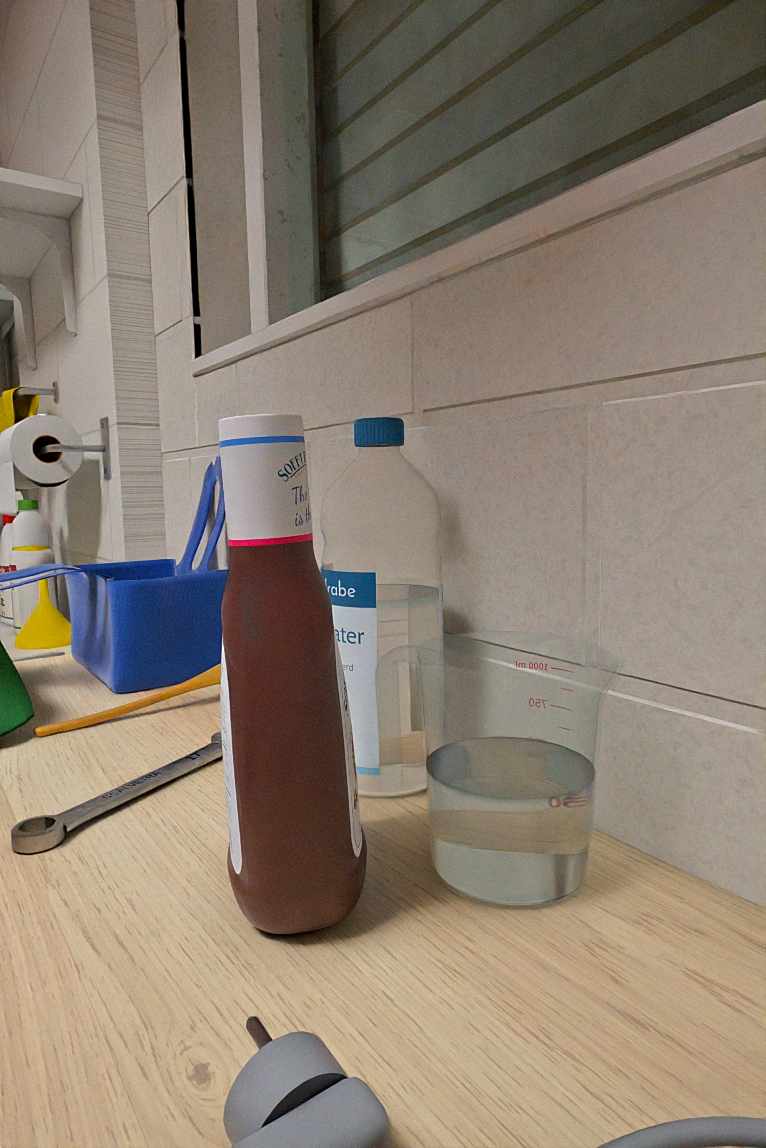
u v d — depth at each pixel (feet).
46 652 3.903
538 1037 0.898
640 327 1.273
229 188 3.079
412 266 1.759
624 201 1.269
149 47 3.171
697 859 1.265
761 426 1.114
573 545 1.435
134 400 3.412
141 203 3.358
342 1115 0.668
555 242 1.415
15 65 4.588
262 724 1.022
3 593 4.722
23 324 4.817
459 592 1.736
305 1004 0.962
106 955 1.072
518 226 1.467
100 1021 0.940
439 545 1.785
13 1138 0.776
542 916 1.146
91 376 3.695
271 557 1.109
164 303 3.292
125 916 1.169
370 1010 0.948
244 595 1.094
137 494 3.456
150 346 3.432
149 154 3.290
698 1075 0.839
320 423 2.220
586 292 1.363
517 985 0.990
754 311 1.109
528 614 1.552
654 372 1.260
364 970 1.026
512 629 1.596
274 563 1.109
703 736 1.236
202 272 3.045
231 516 1.125
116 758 1.863
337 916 1.089
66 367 4.148
